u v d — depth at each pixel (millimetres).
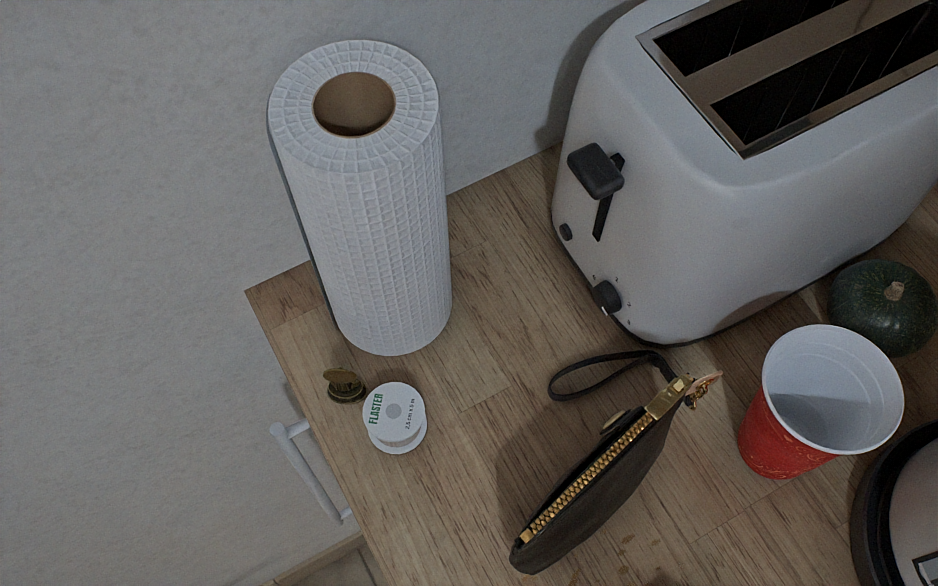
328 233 467
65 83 413
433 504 563
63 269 519
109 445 726
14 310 527
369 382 603
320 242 485
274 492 1026
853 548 541
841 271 606
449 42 530
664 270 517
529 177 681
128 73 427
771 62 484
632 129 478
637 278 546
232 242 583
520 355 611
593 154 491
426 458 577
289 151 418
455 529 555
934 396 592
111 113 441
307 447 962
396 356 612
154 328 619
